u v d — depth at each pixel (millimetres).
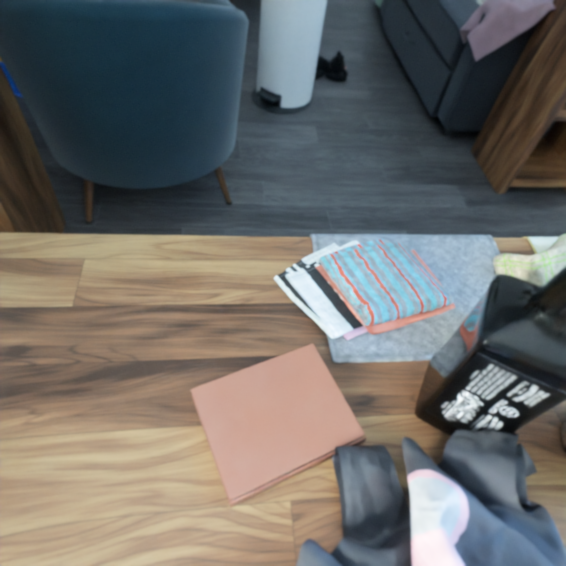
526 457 416
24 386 443
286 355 482
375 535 391
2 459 401
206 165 1544
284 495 405
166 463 411
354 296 524
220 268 570
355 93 2505
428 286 557
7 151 1191
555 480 445
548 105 1737
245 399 444
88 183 1543
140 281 542
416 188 2000
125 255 566
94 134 1313
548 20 1774
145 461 410
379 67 2750
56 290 520
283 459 411
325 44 2876
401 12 2722
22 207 1264
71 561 360
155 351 483
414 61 2534
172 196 1779
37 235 571
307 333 521
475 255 634
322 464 427
